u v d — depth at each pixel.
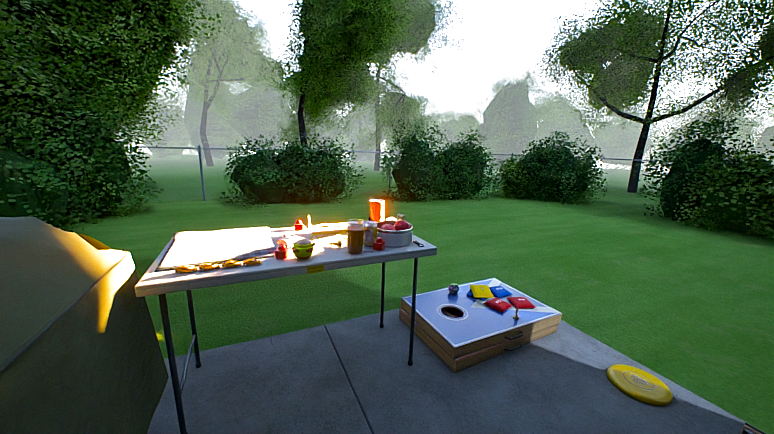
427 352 1.823
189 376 1.583
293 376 1.604
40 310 0.676
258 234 1.572
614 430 1.338
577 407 1.455
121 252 1.092
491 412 1.416
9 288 0.660
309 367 1.673
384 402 1.456
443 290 2.304
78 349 0.748
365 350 1.826
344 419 1.359
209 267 1.134
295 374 1.619
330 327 2.049
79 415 0.720
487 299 2.182
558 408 1.447
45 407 0.620
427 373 1.652
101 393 0.822
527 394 1.526
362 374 1.632
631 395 1.519
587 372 1.690
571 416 1.404
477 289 2.206
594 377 1.654
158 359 1.212
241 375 1.601
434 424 1.346
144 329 1.129
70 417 0.689
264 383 1.552
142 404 1.036
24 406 0.567
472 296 2.197
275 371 1.636
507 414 1.407
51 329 0.665
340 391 1.514
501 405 1.456
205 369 1.636
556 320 2.011
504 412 1.417
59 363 0.677
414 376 1.628
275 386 1.534
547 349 1.880
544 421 1.375
